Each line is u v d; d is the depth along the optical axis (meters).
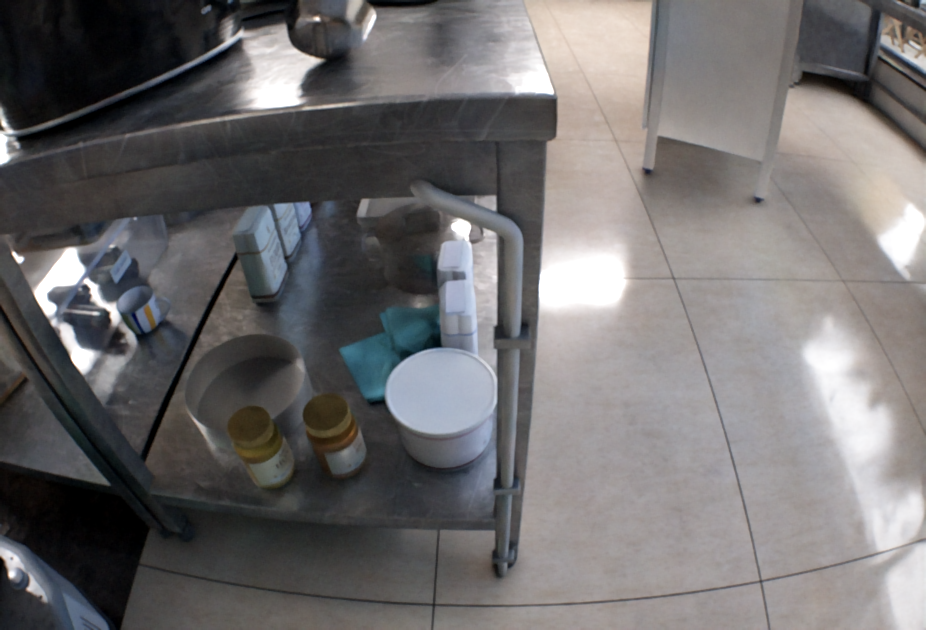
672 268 1.581
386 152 0.436
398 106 0.396
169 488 0.881
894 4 1.654
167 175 0.451
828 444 1.083
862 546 0.879
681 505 1.028
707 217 1.778
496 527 0.846
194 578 0.945
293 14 0.429
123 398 1.040
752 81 1.573
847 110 2.676
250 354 1.105
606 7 4.341
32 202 0.467
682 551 0.953
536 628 0.871
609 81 2.783
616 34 3.582
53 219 0.482
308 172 0.450
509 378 0.578
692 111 1.751
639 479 1.084
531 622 0.881
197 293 1.285
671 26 1.591
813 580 0.852
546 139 0.410
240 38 0.617
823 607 0.804
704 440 1.138
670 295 1.494
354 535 1.028
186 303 1.259
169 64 0.474
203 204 0.472
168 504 0.895
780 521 0.965
